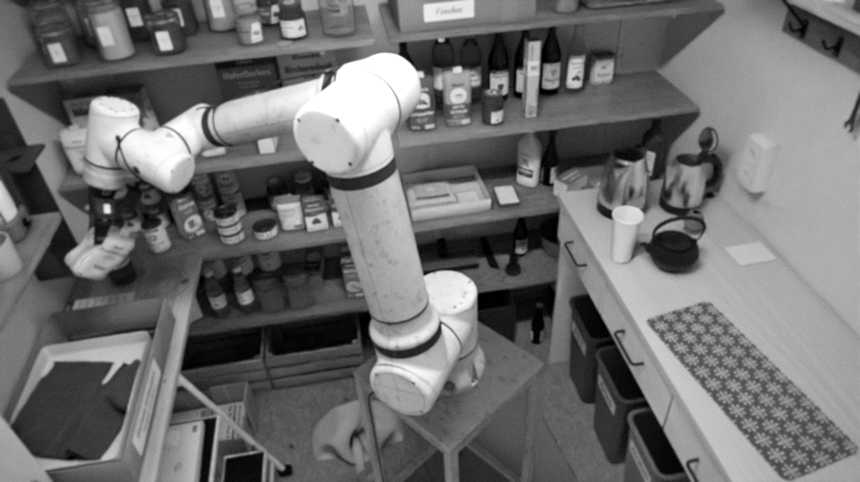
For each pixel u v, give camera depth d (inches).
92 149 53.26
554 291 108.20
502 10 72.04
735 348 61.65
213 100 85.86
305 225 89.51
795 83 66.40
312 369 103.15
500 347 67.29
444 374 54.11
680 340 62.85
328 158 40.82
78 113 77.98
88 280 77.36
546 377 104.65
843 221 62.40
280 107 49.47
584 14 74.10
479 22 72.42
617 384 92.20
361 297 97.20
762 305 66.40
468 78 78.38
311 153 41.20
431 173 96.50
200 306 97.14
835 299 65.03
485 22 72.56
